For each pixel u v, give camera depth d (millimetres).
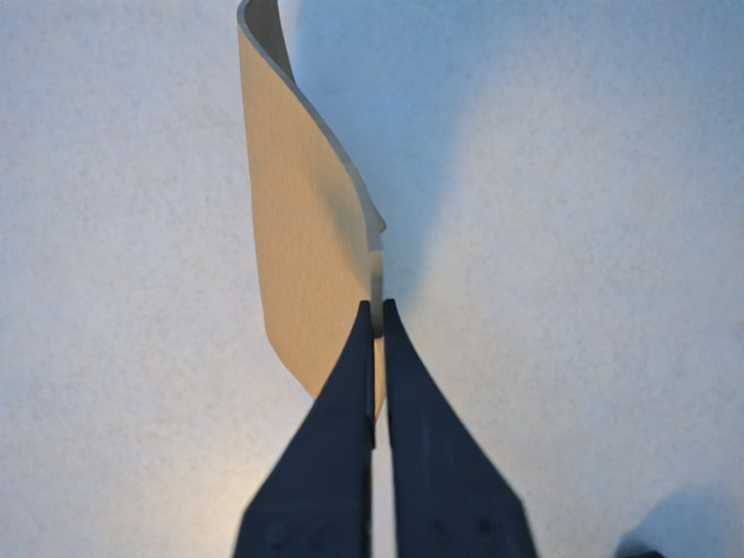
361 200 122
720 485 386
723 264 366
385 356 128
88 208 331
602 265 359
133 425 350
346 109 335
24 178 327
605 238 357
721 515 389
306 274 231
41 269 334
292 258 238
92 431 349
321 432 105
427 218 347
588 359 367
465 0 332
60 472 350
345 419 108
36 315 337
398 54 333
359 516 88
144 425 351
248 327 348
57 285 336
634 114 349
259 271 289
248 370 351
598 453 376
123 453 352
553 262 357
